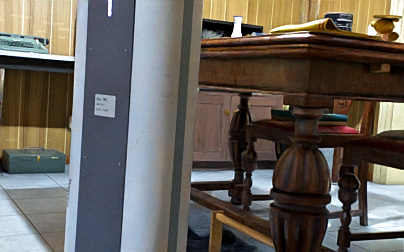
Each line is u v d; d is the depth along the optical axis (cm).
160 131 77.1
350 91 132.9
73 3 372.9
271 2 450.0
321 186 128.8
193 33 79.7
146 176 77.4
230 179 366.2
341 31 119.1
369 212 297.6
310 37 117.1
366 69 134.6
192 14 79.1
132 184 78.4
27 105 365.4
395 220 283.9
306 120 130.6
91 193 83.9
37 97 367.9
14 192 286.0
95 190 83.3
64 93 376.2
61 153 351.1
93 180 83.6
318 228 129.7
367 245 233.7
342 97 131.2
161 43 75.9
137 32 77.2
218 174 382.6
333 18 167.3
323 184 128.8
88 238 84.5
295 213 128.1
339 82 130.9
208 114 384.5
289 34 123.5
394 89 139.9
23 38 346.1
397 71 139.7
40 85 368.0
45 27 365.7
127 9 78.1
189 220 215.7
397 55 131.0
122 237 79.9
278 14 454.6
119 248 80.1
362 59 125.7
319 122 251.1
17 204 261.5
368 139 208.9
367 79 135.1
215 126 388.3
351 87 132.9
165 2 75.5
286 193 129.3
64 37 372.3
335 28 119.7
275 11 452.8
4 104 358.6
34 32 362.8
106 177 81.7
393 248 232.6
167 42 76.2
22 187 299.0
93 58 83.1
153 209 77.9
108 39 80.8
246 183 276.9
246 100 286.2
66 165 377.0
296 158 129.4
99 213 82.8
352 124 419.9
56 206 262.0
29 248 199.2
